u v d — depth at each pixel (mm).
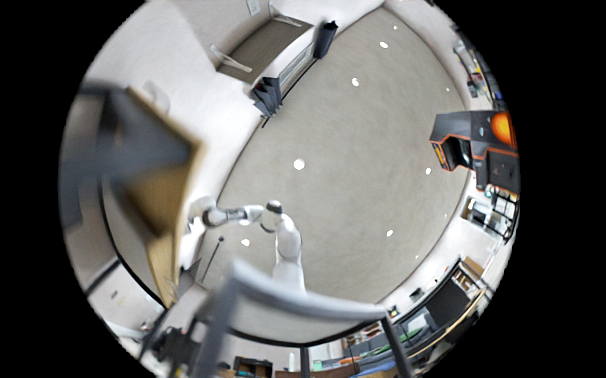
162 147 96
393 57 1198
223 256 2199
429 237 2180
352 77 1428
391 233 2066
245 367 844
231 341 1505
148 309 438
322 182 1825
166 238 167
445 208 1967
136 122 86
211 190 1457
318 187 1843
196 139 149
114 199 114
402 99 1445
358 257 2183
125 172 55
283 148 1721
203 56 304
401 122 1558
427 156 1669
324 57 1355
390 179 1800
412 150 1664
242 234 2047
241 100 878
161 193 168
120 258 208
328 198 1880
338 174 1795
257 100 1117
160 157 98
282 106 1582
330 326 196
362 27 1039
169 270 199
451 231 1841
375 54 1243
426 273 1996
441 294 338
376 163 1745
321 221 1971
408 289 2223
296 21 348
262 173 1802
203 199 586
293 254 481
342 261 2196
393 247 2163
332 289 2447
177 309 1453
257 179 1823
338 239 2058
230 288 109
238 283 122
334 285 2403
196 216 547
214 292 133
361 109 1557
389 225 2012
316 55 1208
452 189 1827
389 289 2685
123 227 128
